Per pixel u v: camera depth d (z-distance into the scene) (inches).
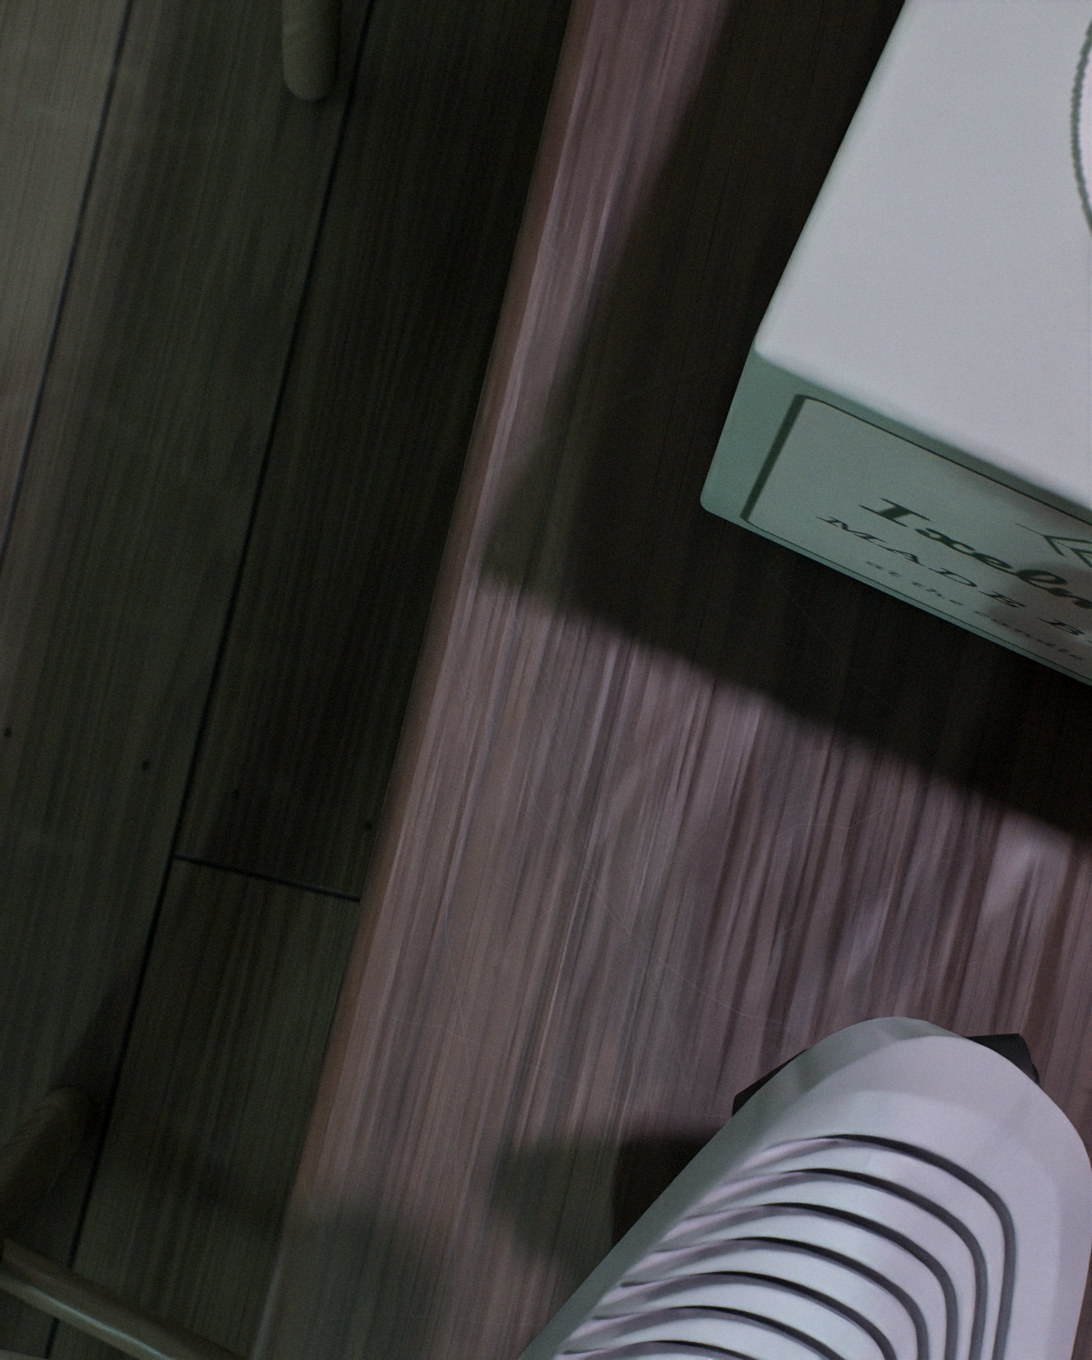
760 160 17.67
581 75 17.64
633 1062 17.57
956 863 17.65
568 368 17.62
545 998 17.56
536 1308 17.53
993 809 17.66
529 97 53.97
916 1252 9.05
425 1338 17.50
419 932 17.54
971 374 12.74
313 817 53.65
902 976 17.63
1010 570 15.04
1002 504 13.49
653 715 17.60
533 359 17.61
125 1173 53.44
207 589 53.65
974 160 12.75
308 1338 17.48
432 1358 17.50
